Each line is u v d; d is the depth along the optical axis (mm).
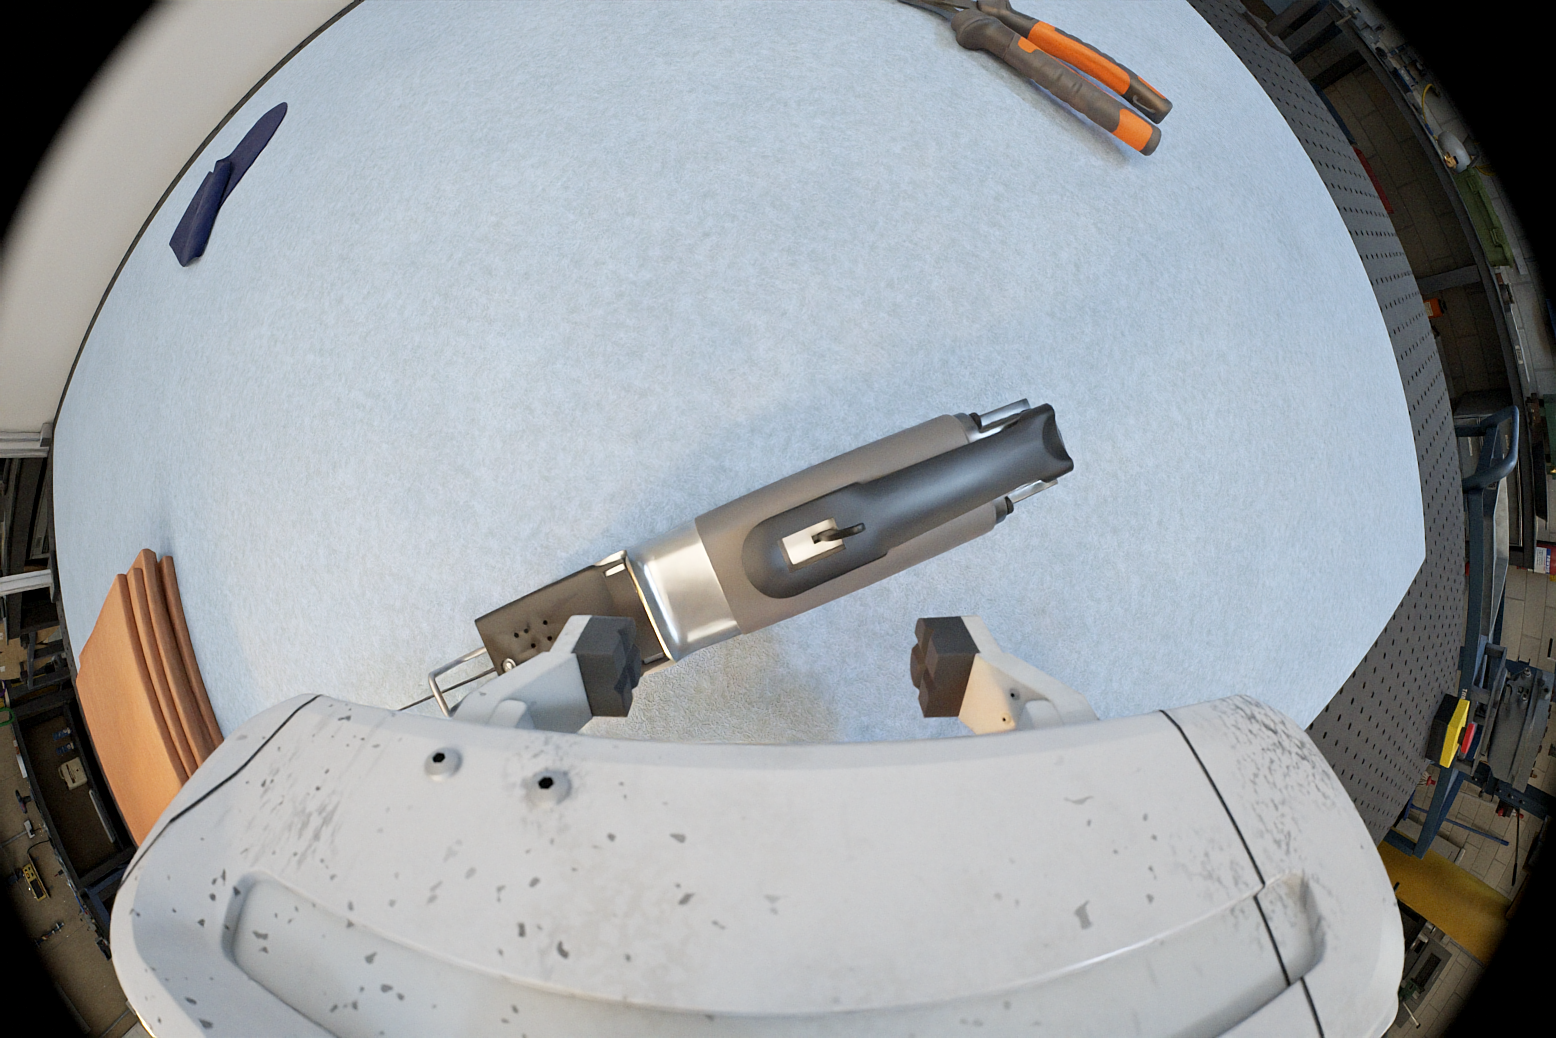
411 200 171
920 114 169
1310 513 187
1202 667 194
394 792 54
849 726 194
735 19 162
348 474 184
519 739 67
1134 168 170
